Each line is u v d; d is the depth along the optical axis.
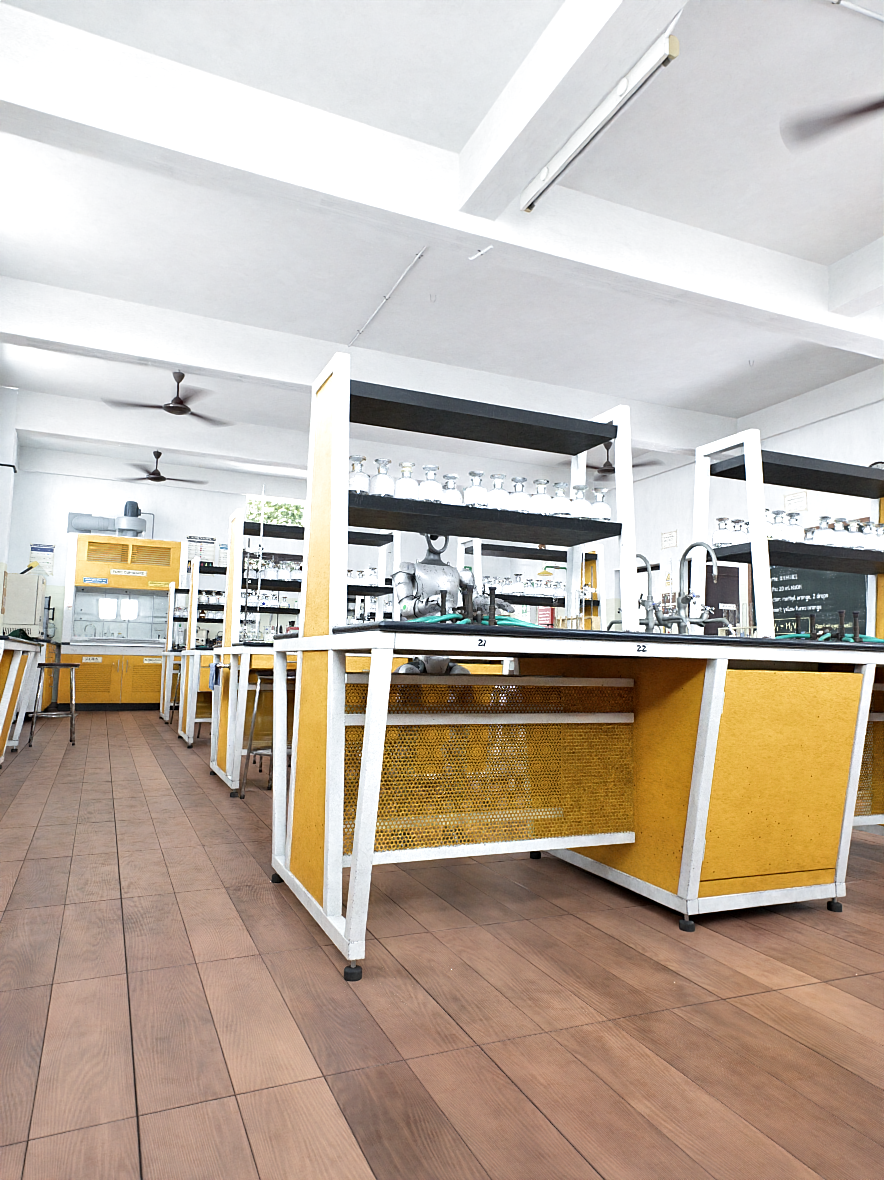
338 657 2.052
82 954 1.908
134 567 10.642
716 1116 1.282
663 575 10.076
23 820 3.433
